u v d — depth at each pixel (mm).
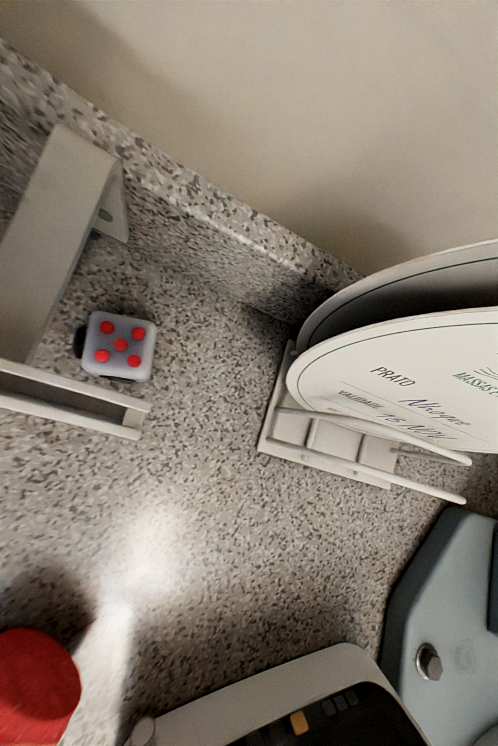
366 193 212
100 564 180
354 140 182
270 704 194
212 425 210
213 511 206
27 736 129
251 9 147
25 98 122
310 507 234
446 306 124
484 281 109
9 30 196
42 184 109
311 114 176
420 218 219
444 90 153
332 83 161
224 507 209
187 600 197
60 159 111
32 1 178
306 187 221
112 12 167
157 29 166
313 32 147
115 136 132
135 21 166
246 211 153
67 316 182
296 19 145
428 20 136
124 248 196
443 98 155
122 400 83
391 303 129
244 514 214
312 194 225
